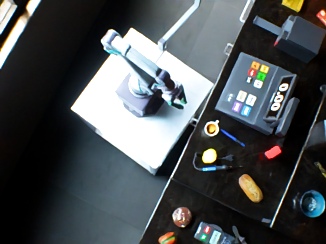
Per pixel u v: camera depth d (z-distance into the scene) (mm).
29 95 2381
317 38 1922
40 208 2748
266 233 2029
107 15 3017
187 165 1938
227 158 1937
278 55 2054
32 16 1904
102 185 2793
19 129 2468
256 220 2025
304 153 1765
